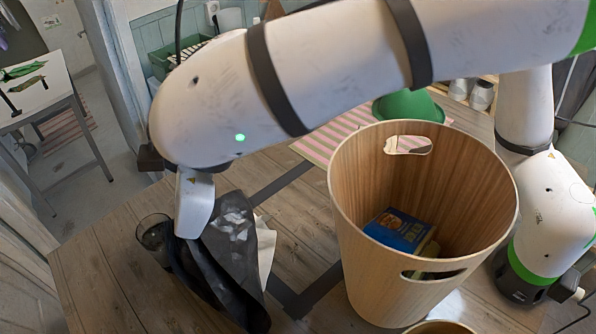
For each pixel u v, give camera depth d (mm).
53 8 3010
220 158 286
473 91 1260
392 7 211
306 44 229
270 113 248
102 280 614
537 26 187
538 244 458
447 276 539
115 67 1347
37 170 2246
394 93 956
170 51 1310
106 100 3061
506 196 392
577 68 967
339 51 227
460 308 551
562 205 419
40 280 1230
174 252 563
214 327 550
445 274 551
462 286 585
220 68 243
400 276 355
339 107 258
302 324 555
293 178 838
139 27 1233
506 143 538
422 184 551
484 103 1255
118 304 573
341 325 550
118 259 659
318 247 681
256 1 1599
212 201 449
